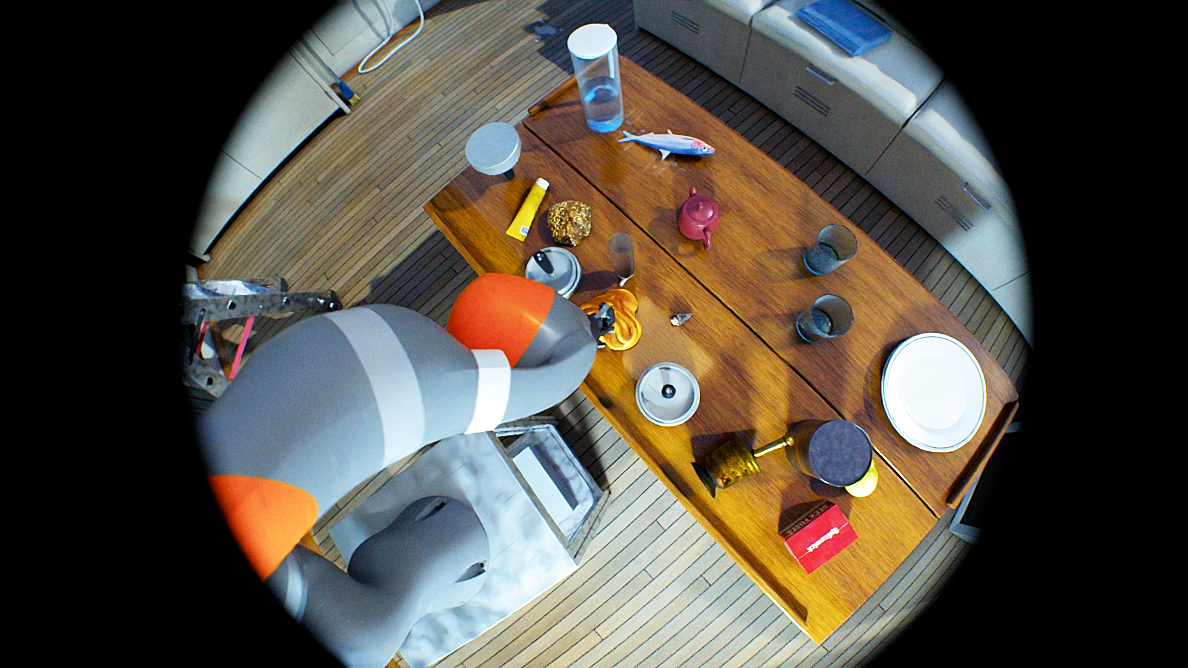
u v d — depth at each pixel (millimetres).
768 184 866
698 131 923
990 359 709
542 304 402
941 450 662
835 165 1629
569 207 875
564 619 1328
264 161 1906
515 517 754
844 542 633
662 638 1273
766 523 705
